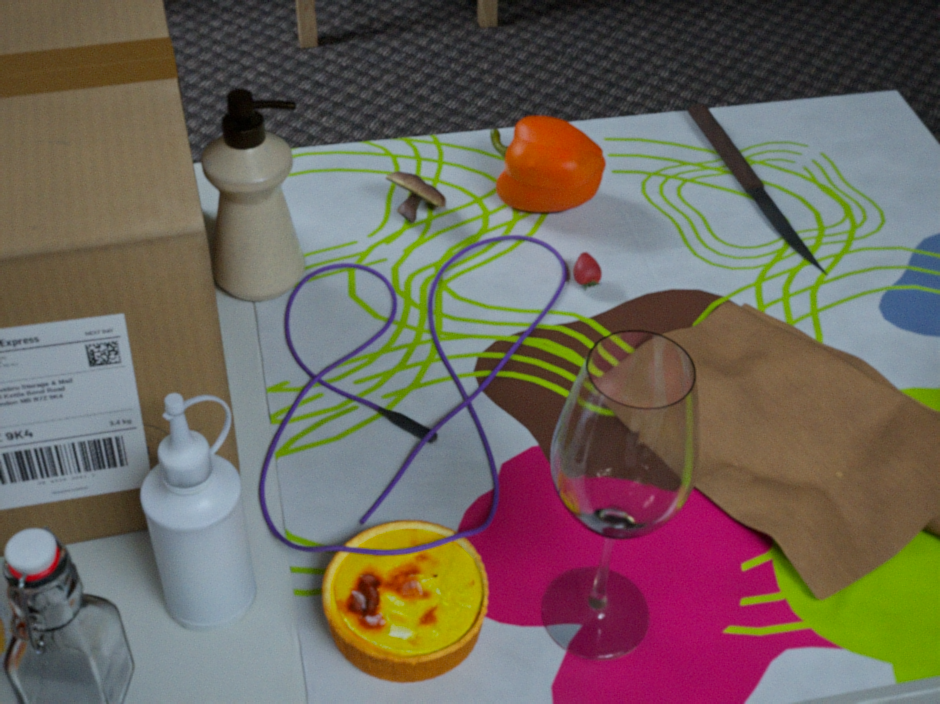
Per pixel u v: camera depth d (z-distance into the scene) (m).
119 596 0.813
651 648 0.797
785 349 0.942
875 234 1.095
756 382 0.926
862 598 0.828
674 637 0.803
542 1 2.810
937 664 0.795
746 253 1.072
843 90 2.595
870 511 0.871
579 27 2.737
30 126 0.748
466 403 0.929
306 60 2.611
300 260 1.009
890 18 2.805
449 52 2.650
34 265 0.673
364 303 1.013
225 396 0.780
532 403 0.942
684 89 2.579
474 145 1.169
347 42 2.665
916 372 0.977
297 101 2.505
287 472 0.888
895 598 0.829
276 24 2.707
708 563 0.844
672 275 1.049
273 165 0.930
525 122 1.074
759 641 0.803
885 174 1.157
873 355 0.989
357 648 0.753
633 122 1.203
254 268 0.980
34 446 0.766
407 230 1.079
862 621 0.816
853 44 2.723
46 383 0.733
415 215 1.077
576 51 2.668
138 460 0.798
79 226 0.685
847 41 2.731
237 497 0.735
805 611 0.820
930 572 0.845
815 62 2.667
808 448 0.901
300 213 1.091
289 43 2.655
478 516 0.866
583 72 2.612
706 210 1.111
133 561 0.832
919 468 0.864
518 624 0.806
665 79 2.603
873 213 1.116
